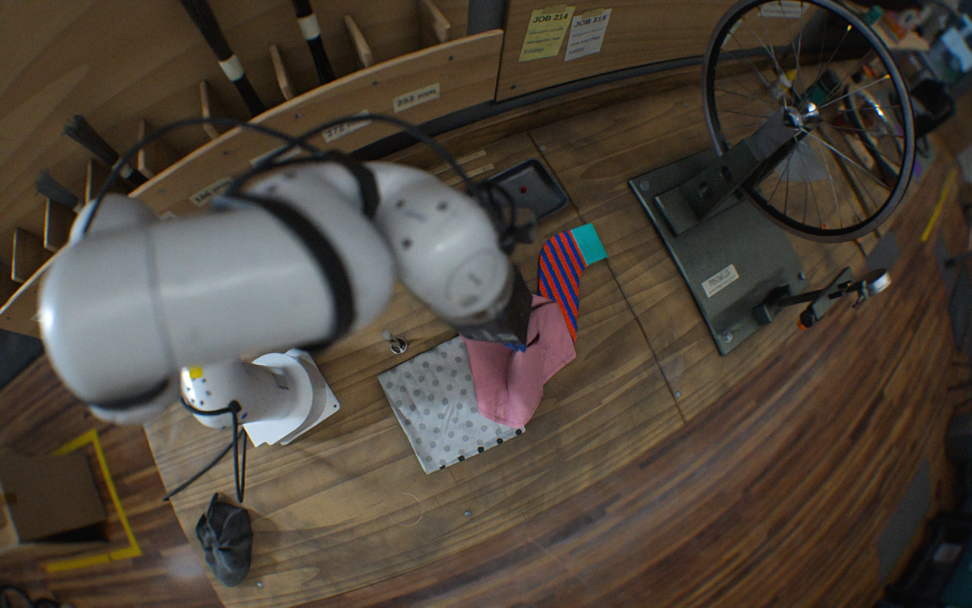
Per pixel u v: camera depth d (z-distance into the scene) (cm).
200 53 29.2
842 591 120.0
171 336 14.4
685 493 139.4
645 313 67.9
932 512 127.0
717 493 139.2
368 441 61.2
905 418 147.0
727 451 143.7
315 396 56.6
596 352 66.0
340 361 64.1
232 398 36.9
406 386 63.2
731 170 55.6
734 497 138.6
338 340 20.3
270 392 45.5
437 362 64.2
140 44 23.6
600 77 70.0
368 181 26.5
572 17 48.5
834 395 150.4
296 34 33.9
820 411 148.3
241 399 38.1
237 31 29.5
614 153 75.6
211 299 15.4
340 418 61.9
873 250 173.2
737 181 55.4
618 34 55.7
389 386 62.9
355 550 56.6
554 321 64.6
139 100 29.0
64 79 20.2
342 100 36.9
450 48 36.5
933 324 164.6
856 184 80.6
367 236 21.2
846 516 133.3
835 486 138.2
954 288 175.3
